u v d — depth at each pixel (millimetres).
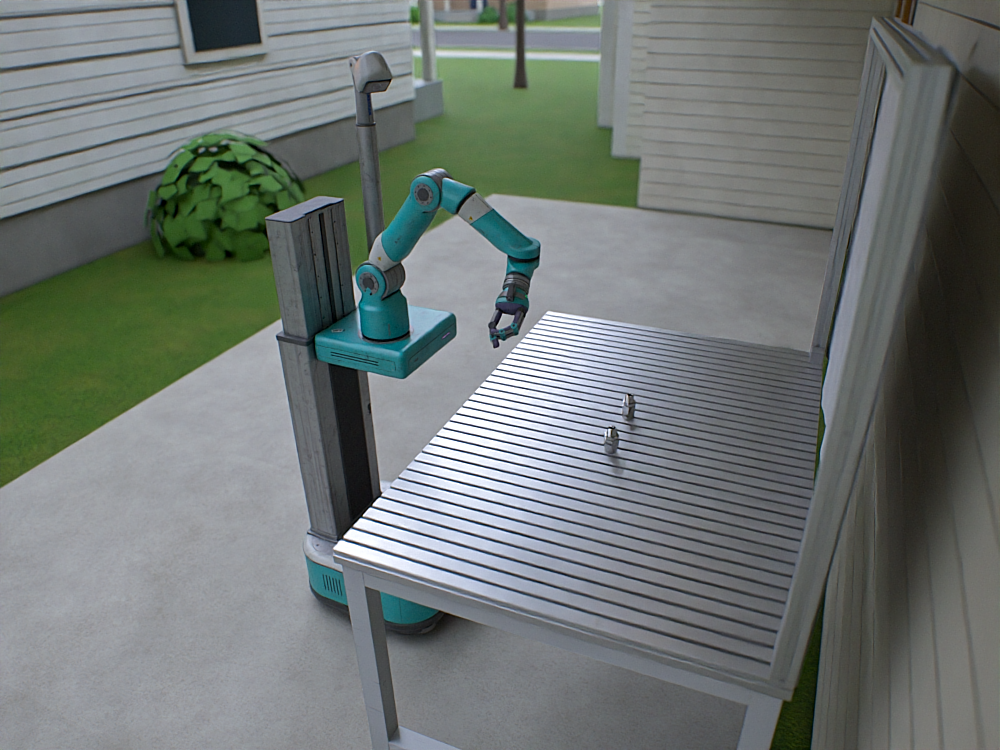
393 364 1874
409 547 1427
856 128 1802
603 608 1282
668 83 5810
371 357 1896
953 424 1066
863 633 1476
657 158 6110
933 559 1021
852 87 5293
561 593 1315
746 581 1332
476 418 1852
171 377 3750
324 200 1964
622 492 1571
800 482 1590
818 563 1010
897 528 1348
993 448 839
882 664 1217
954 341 1169
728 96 5671
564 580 1343
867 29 5090
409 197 1719
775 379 1998
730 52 5525
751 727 1213
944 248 1418
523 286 1620
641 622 1252
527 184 7125
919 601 1051
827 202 5717
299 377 2012
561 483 1603
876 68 1727
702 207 6139
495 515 1519
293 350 1976
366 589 1459
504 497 1561
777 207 5891
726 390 1950
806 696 2031
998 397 859
